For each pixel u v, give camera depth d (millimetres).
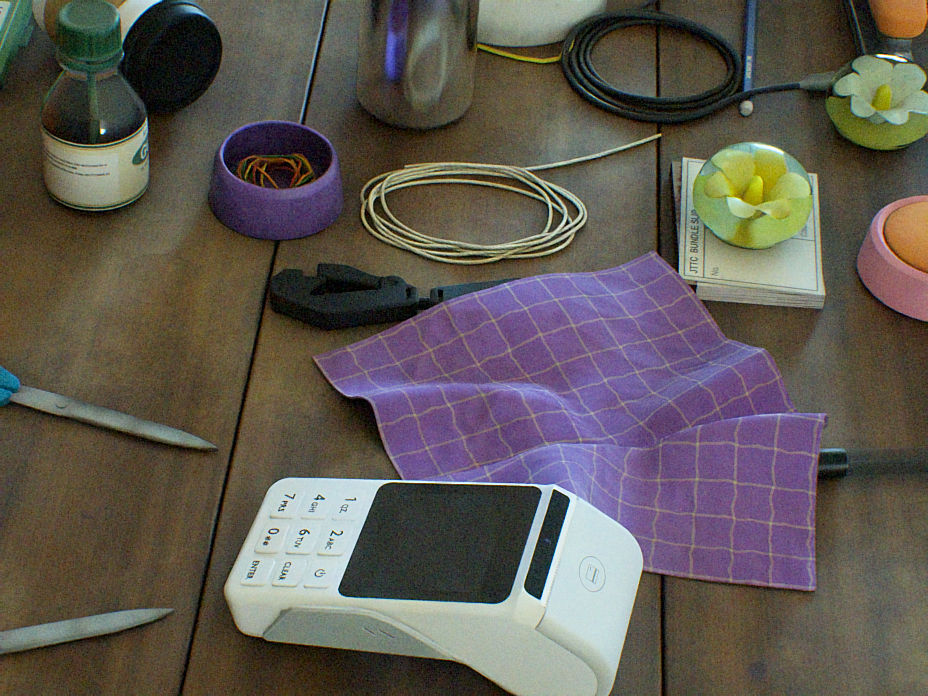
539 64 1204
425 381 989
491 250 1065
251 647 862
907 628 894
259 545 868
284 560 857
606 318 1023
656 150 1149
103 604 874
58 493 921
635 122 1166
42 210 1071
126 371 983
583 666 818
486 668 835
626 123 1165
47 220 1065
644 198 1113
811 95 1199
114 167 1049
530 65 1202
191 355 995
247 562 862
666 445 949
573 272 1062
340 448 954
